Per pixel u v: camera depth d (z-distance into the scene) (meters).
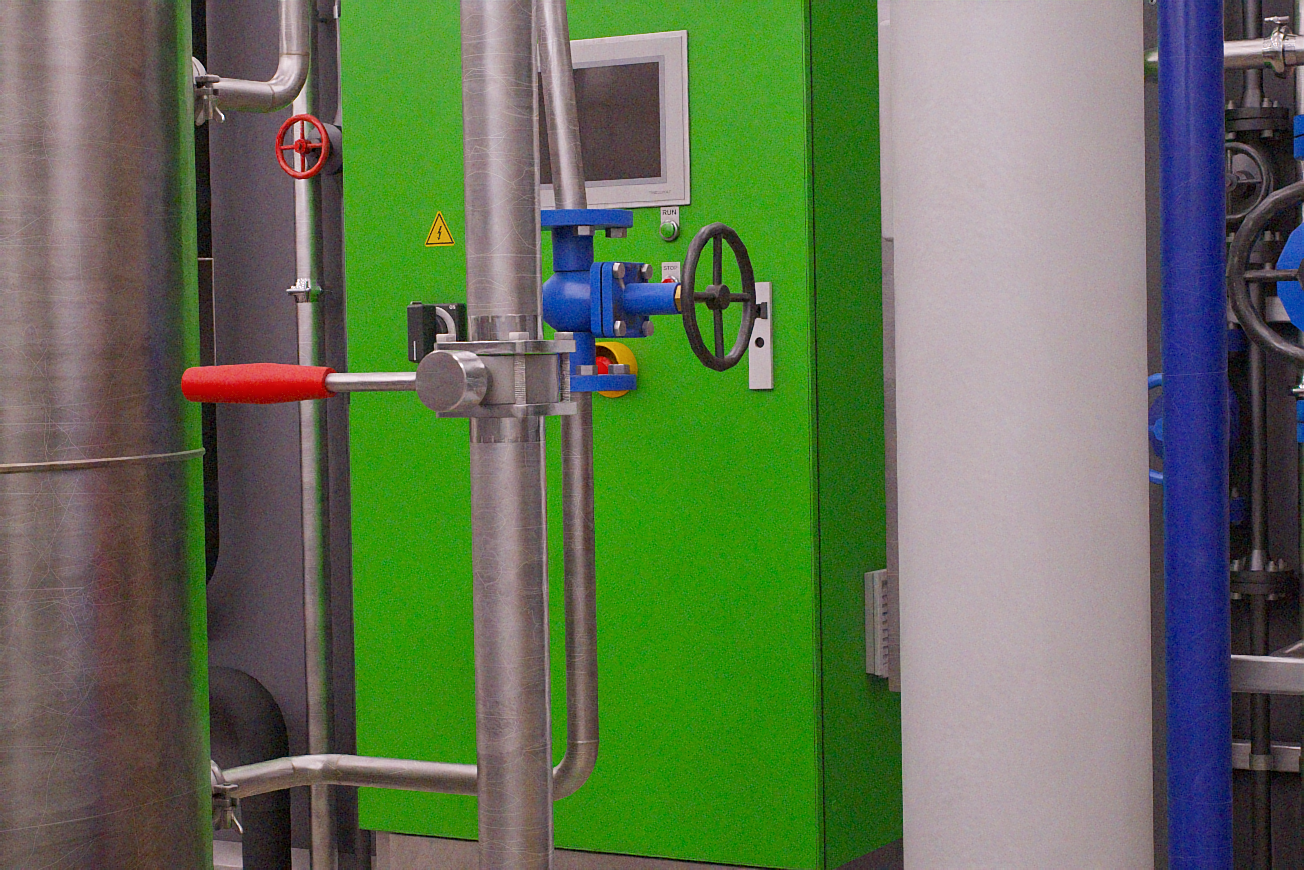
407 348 3.752
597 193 3.571
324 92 4.515
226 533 4.668
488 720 1.296
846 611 3.528
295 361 4.572
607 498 3.591
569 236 2.169
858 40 3.566
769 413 3.457
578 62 3.577
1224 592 1.960
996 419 1.491
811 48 3.429
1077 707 1.495
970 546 1.502
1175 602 1.965
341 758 2.325
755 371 3.456
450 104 3.696
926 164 1.513
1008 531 1.492
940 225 1.507
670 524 3.541
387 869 3.846
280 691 4.620
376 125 3.764
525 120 1.286
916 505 1.534
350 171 3.791
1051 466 1.488
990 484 1.494
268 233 4.591
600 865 3.633
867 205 3.594
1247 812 3.705
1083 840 1.499
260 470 4.622
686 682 3.539
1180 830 1.969
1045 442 1.487
